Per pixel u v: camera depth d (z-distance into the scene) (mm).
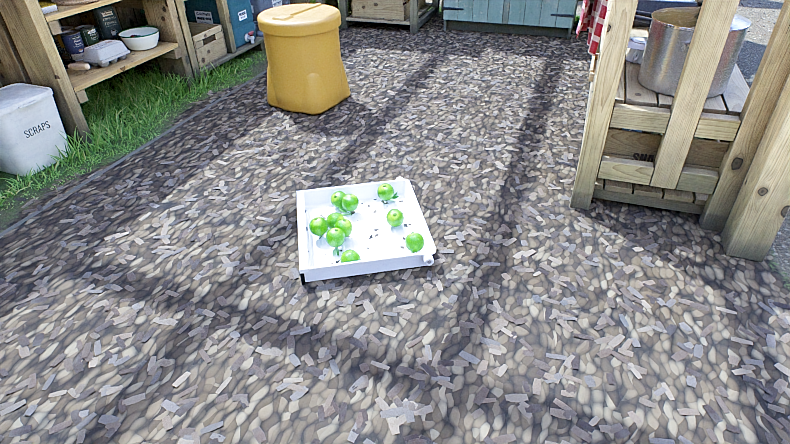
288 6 2317
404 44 3148
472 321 1267
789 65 1248
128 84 2415
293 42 2134
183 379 1142
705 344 1192
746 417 1037
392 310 1304
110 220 1662
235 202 1733
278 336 1242
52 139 1956
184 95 2501
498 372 1139
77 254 1520
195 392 1116
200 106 2421
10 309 1338
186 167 1940
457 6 3250
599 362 1157
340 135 2134
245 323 1279
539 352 1184
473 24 3328
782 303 1292
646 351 1180
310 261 1464
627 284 1363
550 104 2348
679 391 1091
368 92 2518
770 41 1257
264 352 1200
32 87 1939
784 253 1452
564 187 1764
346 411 1069
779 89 1283
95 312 1322
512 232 1561
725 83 1455
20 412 1085
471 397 1090
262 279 1412
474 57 2917
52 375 1160
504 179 1817
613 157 1560
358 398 1094
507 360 1167
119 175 1901
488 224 1598
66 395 1117
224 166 1940
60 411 1084
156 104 2386
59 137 1980
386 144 2058
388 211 1661
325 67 2236
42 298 1366
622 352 1176
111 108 2298
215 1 2785
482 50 3017
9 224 1656
